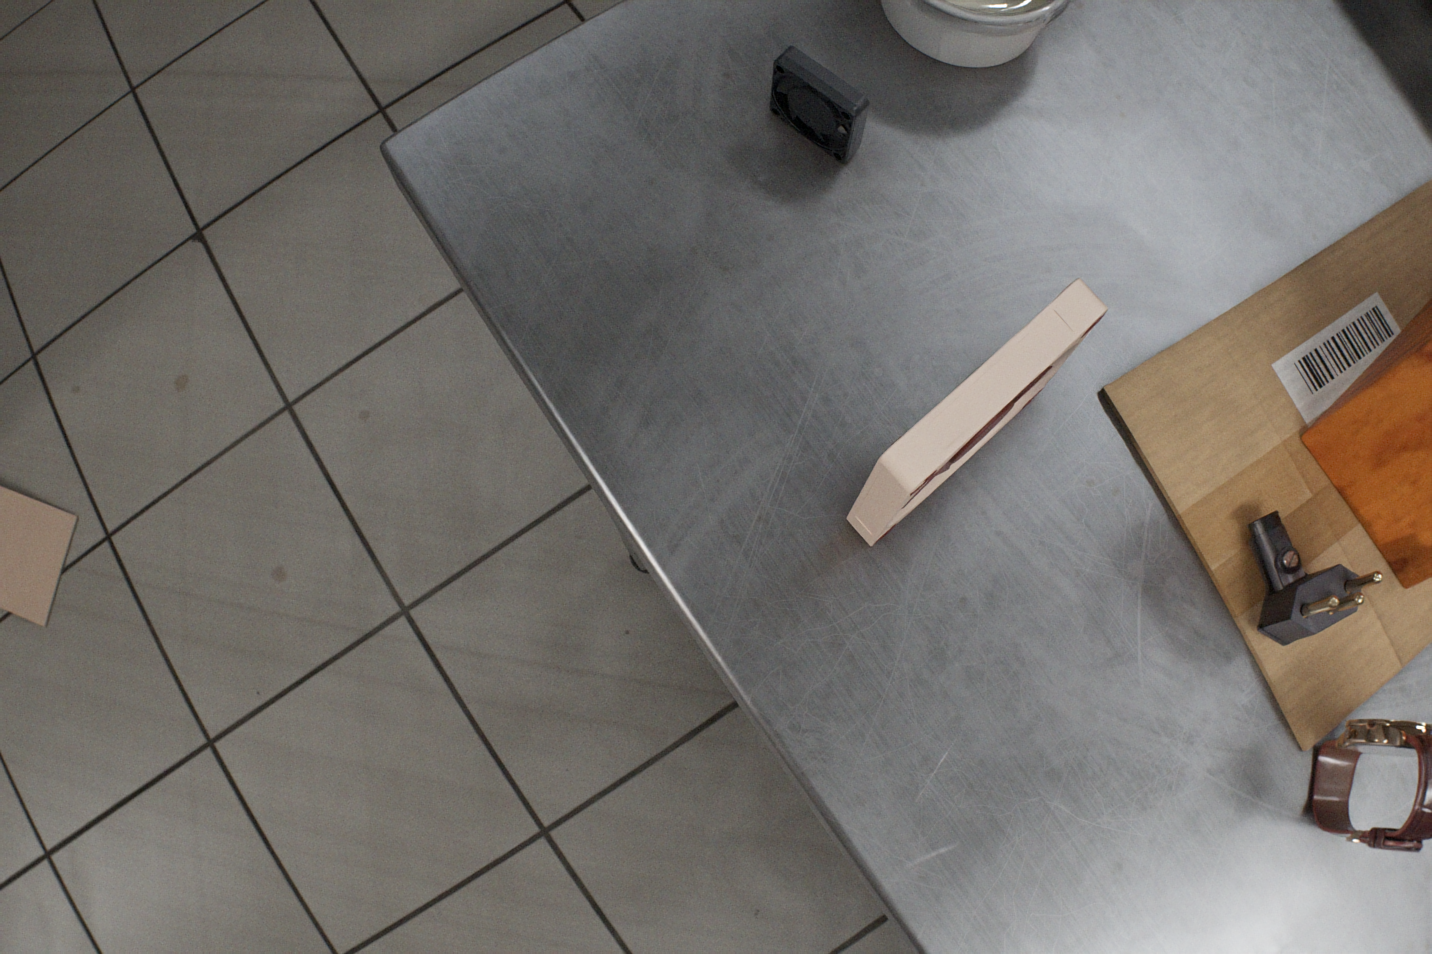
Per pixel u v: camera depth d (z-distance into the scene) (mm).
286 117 1494
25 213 1465
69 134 1499
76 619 1316
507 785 1272
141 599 1324
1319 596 383
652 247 460
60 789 1260
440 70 1509
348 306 1420
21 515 1330
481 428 1378
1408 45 494
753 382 445
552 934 1228
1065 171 469
